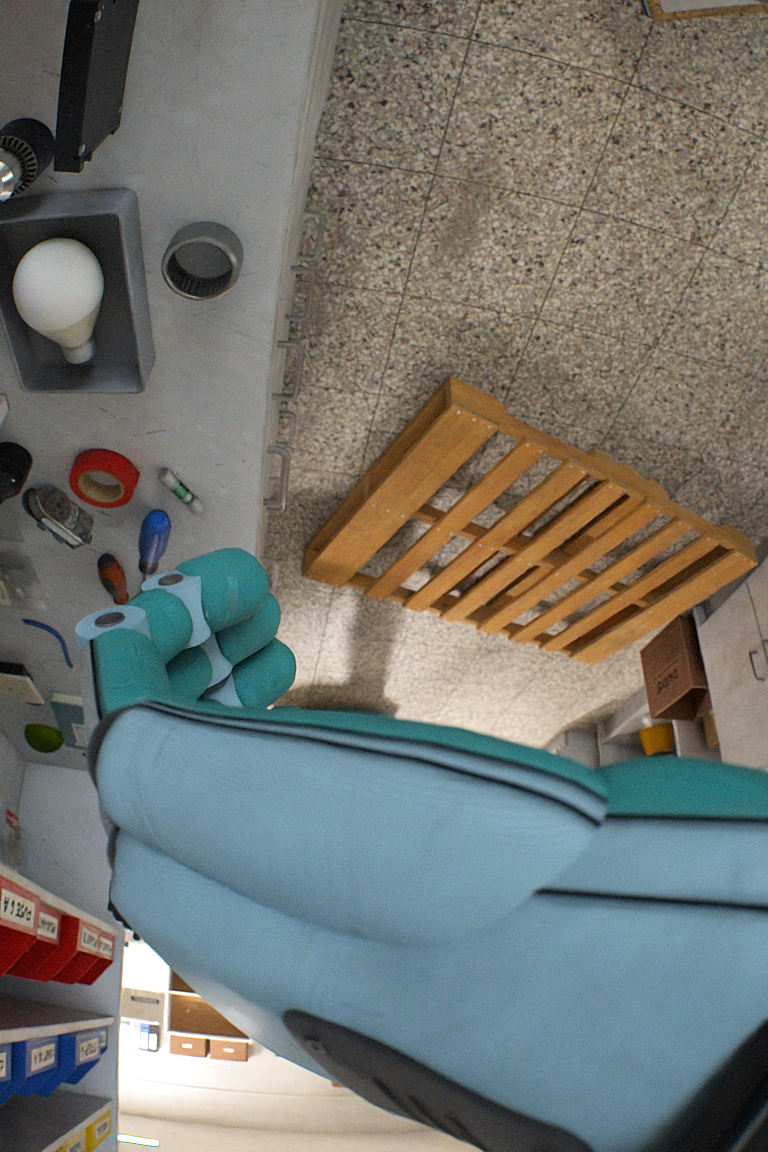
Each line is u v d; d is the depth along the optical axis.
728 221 1.218
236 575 0.145
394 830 0.062
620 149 1.114
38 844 1.212
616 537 1.977
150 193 0.372
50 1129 0.663
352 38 0.948
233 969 0.075
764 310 1.402
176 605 0.133
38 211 0.345
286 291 0.984
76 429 0.544
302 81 0.316
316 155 1.157
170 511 0.638
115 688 0.098
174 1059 5.802
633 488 1.830
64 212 0.344
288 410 1.734
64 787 1.287
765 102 0.965
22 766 1.280
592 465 1.769
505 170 1.179
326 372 1.631
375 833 0.063
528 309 1.466
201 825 0.073
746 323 1.441
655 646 2.684
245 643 0.166
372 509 1.888
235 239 0.398
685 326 1.470
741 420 1.709
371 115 1.085
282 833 0.067
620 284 1.391
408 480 1.790
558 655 2.823
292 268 0.999
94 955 0.946
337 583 2.186
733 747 2.114
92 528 0.658
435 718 3.360
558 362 1.591
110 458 0.563
